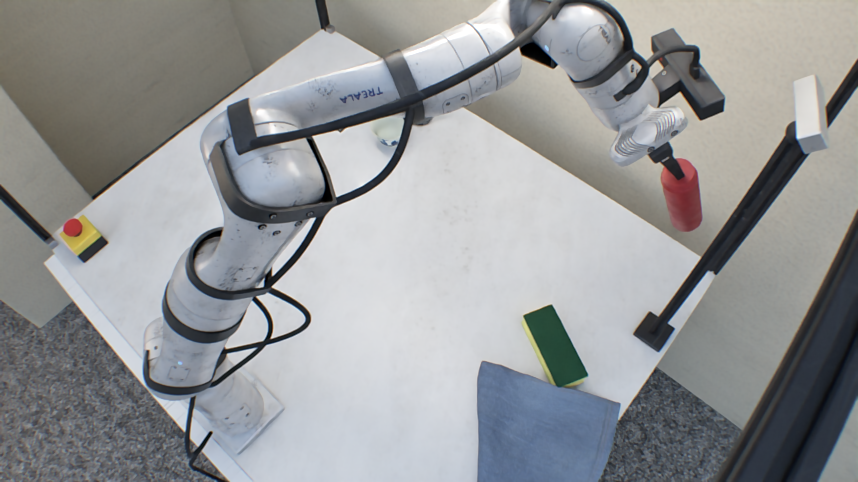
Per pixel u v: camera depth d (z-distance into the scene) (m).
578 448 1.016
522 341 1.130
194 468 1.031
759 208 0.997
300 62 1.540
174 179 1.351
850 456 1.439
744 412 1.674
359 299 1.183
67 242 1.205
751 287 1.313
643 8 1.030
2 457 1.738
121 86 2.096
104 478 1.711
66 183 1.749
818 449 0.146
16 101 1.803
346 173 1.346
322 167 0.543
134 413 1.819
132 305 1.185
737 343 1.486
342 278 1.208
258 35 2.270
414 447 1.031
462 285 1.194
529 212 1.281
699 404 1.796
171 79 2.256
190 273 0.581
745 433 0.163
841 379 0.156
